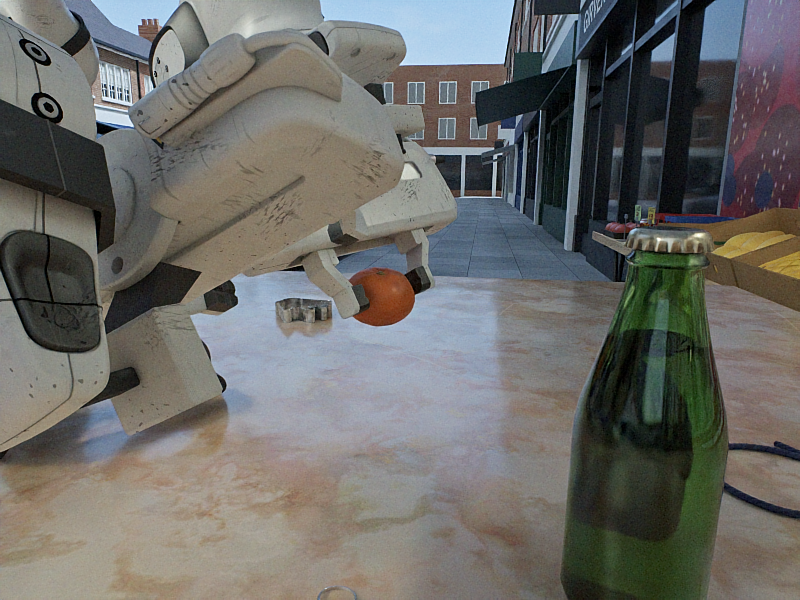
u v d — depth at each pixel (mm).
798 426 469
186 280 212
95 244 152
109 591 272
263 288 1052
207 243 221
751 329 788
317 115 175
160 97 164
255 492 360
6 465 391
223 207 205
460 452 417
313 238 351
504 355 656
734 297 1016
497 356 651
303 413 485
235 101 173
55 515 333
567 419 478
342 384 555
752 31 2795
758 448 423
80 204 144
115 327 194
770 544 314
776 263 1237
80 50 745
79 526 323
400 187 422
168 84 164
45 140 139
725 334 760
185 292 207
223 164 178
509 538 316
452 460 405
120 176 203
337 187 213
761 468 399
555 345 699
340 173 204
